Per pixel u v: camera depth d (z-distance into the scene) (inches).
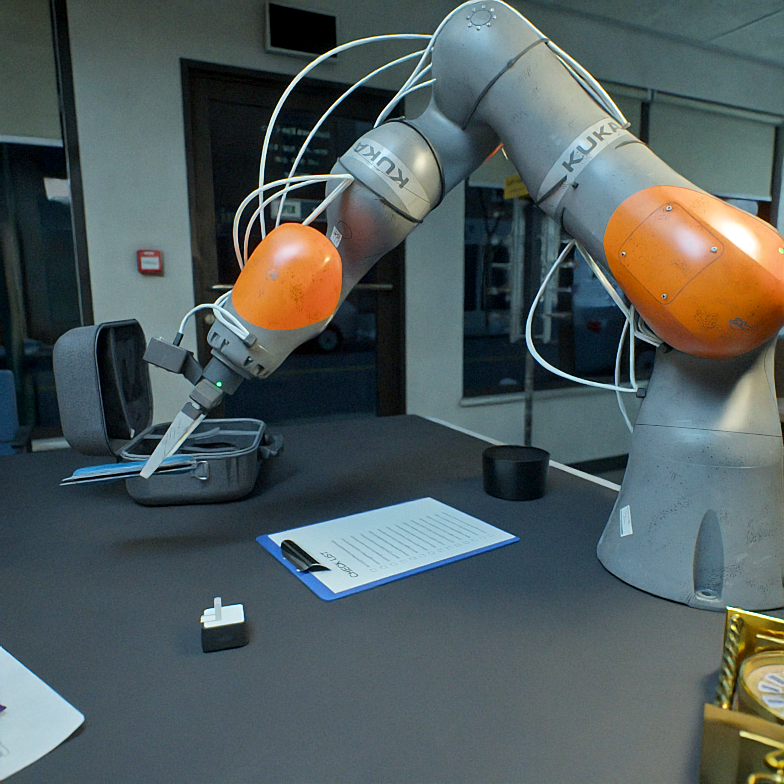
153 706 20.87
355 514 38.58
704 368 29.75
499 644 24.37
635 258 26.74
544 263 107.39
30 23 88.11
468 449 54.98
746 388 28.54
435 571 30.84
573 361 239.96
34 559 32.69
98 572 31.08
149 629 25.70
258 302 29.82
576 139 28.90
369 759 18.40
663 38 139.21
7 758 18.54
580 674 22.40
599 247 28.74
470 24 29.04
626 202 27.37
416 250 118.92
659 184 26.82
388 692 21.49
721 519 27.08
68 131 92.62
